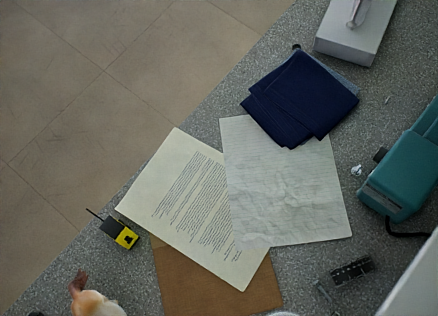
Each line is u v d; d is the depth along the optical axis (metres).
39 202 1.872
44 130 1.996
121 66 2.085
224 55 2.056
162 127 1.949
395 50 0.947
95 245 0.852
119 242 0.793
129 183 0.892
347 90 0.891
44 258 1.783
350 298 0.776
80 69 2.099
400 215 0.755
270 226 0.831
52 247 1.796
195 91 2.000
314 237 0.819
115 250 0.845
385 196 0.736
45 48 2.161
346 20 0.925
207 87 2.002
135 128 1.959
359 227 0.819
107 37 2.153
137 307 0.803
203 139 0.912
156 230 0.844
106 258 0.841
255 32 2.086
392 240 0.805
